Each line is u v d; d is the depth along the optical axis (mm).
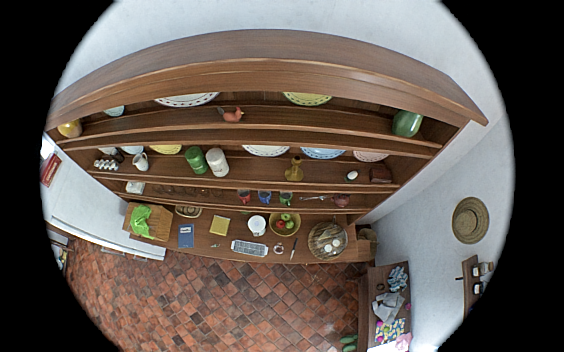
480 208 635
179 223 1358
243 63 267
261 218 1240
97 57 360
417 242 1288
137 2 249
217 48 300
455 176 918
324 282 1890
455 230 849
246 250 1277
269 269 1975
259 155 897
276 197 1142
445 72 410
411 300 1122
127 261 1807
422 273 1108
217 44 318
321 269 1979
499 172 498
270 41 321
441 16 238
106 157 884
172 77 278
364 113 616
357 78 279
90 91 263
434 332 660
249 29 398
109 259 1753
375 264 1976
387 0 272
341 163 897
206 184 808
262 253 1270
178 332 1399
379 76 267
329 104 643
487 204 586
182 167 856
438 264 948
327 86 348
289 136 539
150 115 603
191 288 1764
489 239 514
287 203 1092
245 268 1968
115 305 1380
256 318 1629
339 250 1267
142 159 785
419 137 582
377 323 969
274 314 1666
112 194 1130
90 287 1390
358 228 2267
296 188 812
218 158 732
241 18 377
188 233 1308
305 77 333
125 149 856
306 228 1389
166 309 1551
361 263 2000
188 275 1852
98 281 1501
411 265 1293
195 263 1950
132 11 270
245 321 1599
